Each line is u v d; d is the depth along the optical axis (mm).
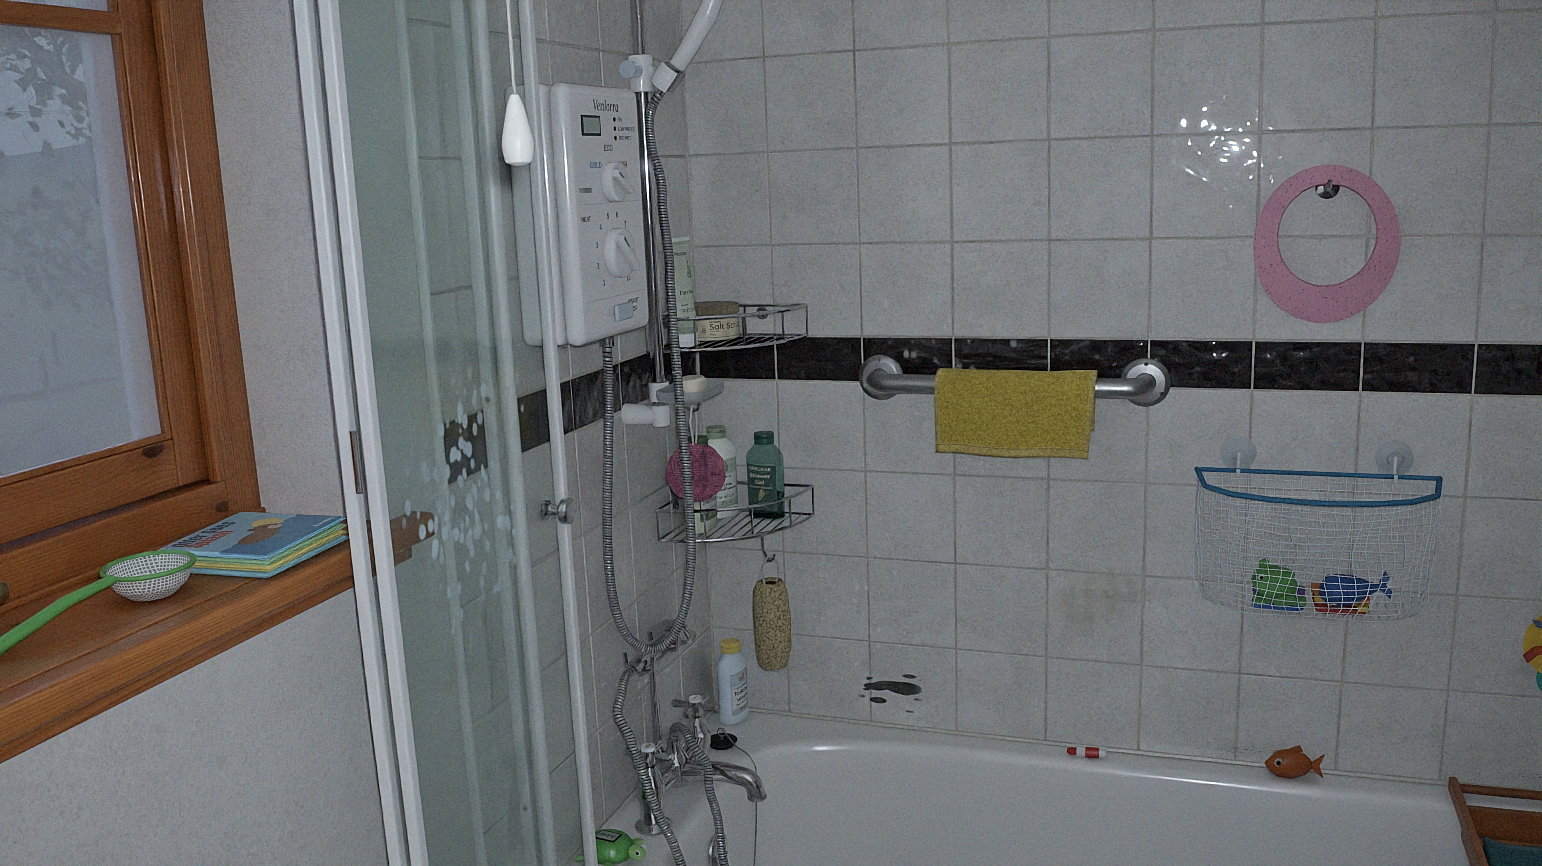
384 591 1177
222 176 1345
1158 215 1842
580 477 1767
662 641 1842
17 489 1138
